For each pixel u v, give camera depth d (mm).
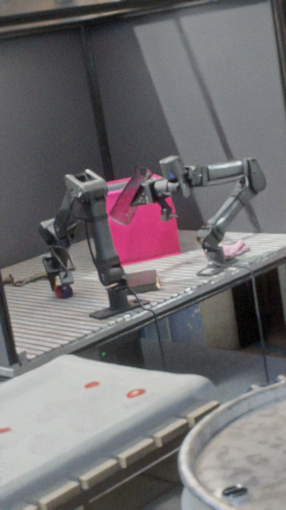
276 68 3483
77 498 1747
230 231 3858
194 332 4585
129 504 3311
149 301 3011
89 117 4180
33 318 3075
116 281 2976
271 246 3496
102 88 4157
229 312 4669
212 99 3738
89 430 1853
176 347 4178
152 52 3893
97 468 1799
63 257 3213
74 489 1741
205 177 3217
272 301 5407
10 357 2627
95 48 4120
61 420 1945
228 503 1406
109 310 2980
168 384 2035
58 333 2866
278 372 3678
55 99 4045
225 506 1393
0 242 3878
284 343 4681
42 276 3572
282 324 4975
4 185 3880
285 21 6142
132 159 4144
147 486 3425
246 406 1790
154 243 3586
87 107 4170
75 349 2789
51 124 4035
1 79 3847
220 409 1755
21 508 1686
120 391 2062
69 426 1903
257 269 3371
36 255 4008
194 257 3529
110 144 4217
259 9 3464
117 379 2174
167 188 3181
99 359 3564
